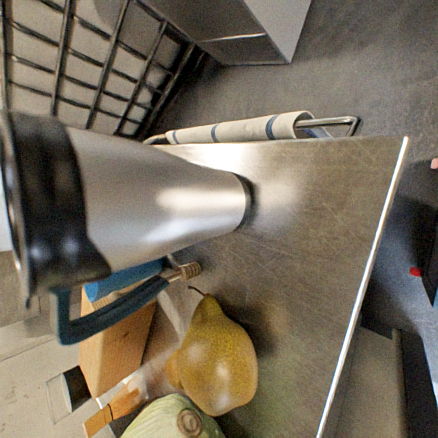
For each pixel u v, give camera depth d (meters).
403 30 0.738
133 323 0.325
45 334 0.629
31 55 1.031
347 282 0.153
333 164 0.151
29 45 0.995
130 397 0.393
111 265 0.105
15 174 0.067
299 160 0.167
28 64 1.040
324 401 0.174
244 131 0.275
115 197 0.091
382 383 0.593
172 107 1.642
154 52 1.211
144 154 0.112
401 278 0.816
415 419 0.491
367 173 0.138
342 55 0.865
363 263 0.145
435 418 0.499
